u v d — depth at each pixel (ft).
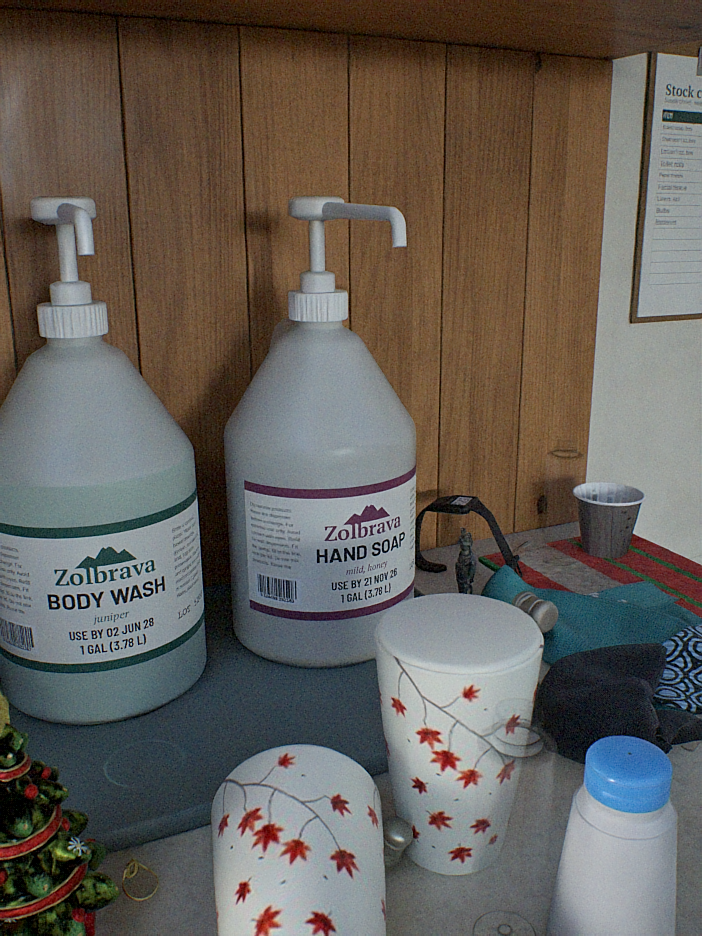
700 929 1.382
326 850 1.229
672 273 3.188
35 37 2.086
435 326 2.782
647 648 2.055
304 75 2.396
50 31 2.097
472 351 2.867
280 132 2.408
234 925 1.169
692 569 2.778
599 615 2.401
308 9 2.133
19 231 2.184
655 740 1.655
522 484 3.101
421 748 1.412
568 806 1.687
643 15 2.187
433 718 1.378
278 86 2.373
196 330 2.448
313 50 2.389
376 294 2.663
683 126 3.037
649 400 3.328
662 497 3.493
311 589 2.106
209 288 2.434
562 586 2.668
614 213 3.033
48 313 1.847
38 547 1.803
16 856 1.215
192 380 2.480
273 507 2.071
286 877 1.185
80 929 1.235
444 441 2.909
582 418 3.145
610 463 3.322
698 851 1.558
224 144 2.350
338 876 1.199
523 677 1.380
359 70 2.460
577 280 2.980
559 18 2.232
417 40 2.523
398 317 2.716
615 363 3.207
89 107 2.180
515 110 2.710
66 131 2.172
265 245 2.472
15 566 1.835
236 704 2.032
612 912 1.242
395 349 2.740
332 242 2.558
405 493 2.168
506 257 2.832
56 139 2.166
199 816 1.617
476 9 2.138
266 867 1.208
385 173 2.575
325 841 1.243
